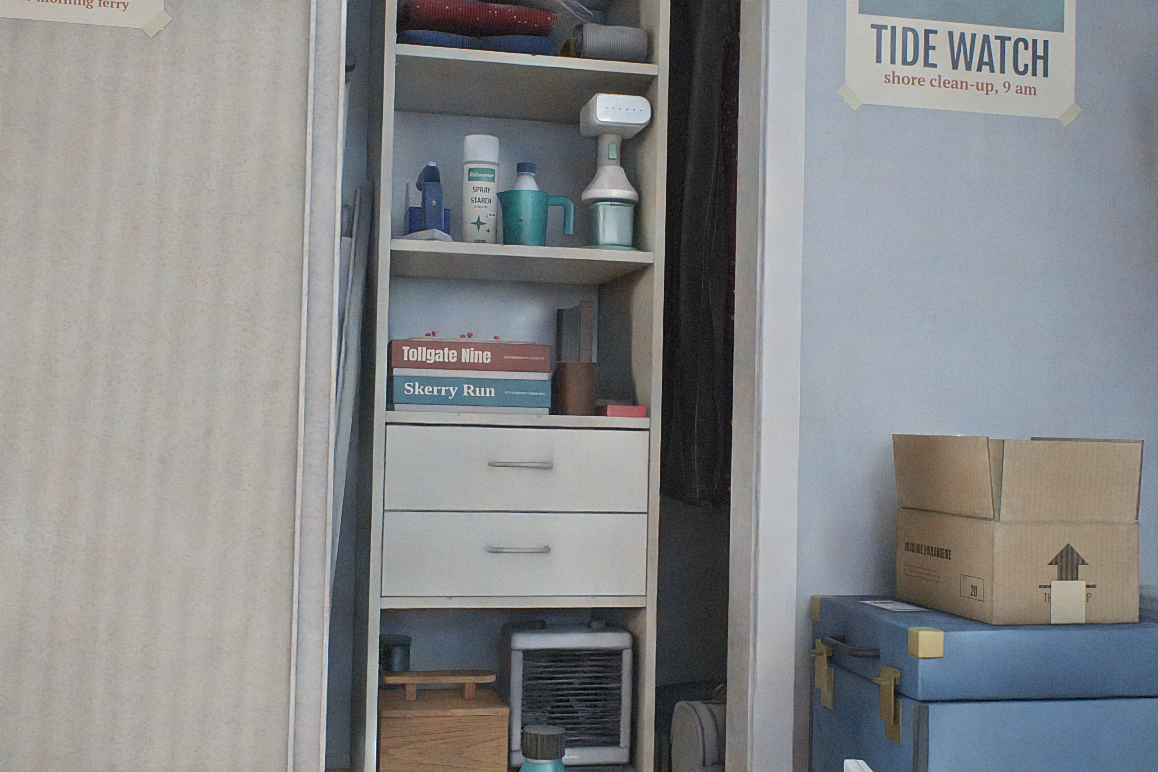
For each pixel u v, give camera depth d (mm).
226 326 1890
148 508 1862
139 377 1864
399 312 2653
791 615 2003
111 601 1849
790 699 1999
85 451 1847
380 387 2224
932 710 1635
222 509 1883
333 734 2607
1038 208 2119
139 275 1867
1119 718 1687
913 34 2080
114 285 1860
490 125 2700
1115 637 1689
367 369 2426
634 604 2309
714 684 2699
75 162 1853
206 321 1885
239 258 1896
